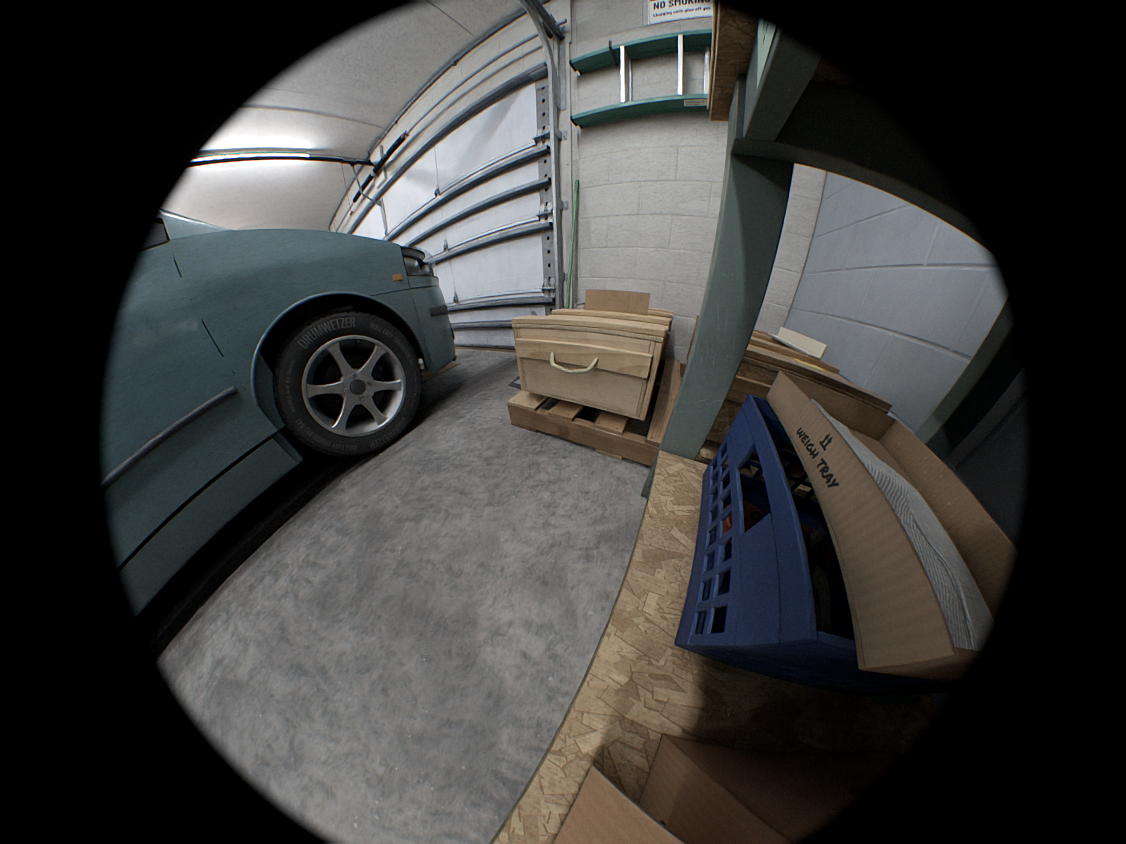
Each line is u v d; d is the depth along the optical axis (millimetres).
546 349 604
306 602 282
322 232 289
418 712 188
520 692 244
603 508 564
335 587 334
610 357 527
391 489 604
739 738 83
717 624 185
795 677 95
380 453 751
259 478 335
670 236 860
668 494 361
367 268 462
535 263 1265
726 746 81
